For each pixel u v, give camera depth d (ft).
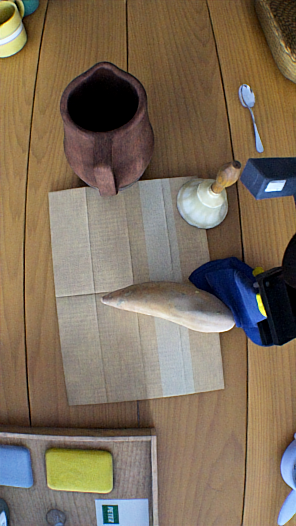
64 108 1.432
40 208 1.982
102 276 1.922
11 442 1.812
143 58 2.102
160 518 1.774
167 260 1.931
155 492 1.658
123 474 1.794
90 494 1.777
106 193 1.650
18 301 1.922
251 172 1.066
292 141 2.034
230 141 2.031
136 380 1.858
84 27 2.140
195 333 1.887
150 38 2.124
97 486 1.727
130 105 1.660
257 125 2.045
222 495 1.790
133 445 1.815
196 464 1.816
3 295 1.926
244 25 2.148
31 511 1.759
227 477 1.804
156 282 1.800
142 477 1.791
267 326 1.221
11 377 1.874
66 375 1.861
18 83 2.084
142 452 1.810
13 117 2.053
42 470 1.793
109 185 1.557
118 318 1.896
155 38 2.124
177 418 1.849
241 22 2.151
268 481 1.797
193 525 1.766
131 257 1.933
